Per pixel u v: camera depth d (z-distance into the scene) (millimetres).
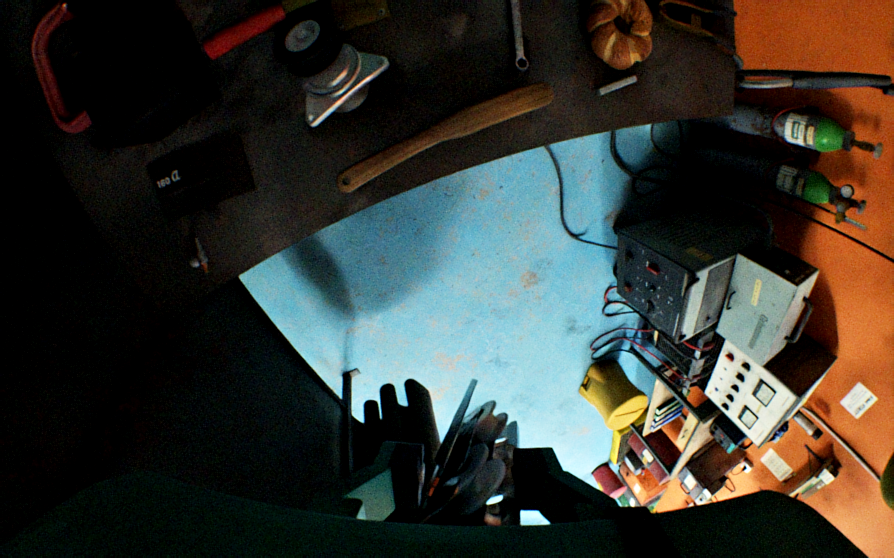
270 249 305
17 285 135
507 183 1180
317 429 963
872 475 951
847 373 1052
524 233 1350
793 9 548
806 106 725
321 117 209
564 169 1225
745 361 1287
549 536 57
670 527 59
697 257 1076
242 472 546
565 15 257
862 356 950
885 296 770
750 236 1121
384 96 261
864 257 815
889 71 390
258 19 138
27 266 152
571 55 292
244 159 232
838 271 960
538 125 339
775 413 1183
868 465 986
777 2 579
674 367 2045
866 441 991
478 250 1319
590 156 1225
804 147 862
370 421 1105
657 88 349
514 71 288
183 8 114
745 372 1309
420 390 1183
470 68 272
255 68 189
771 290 921
